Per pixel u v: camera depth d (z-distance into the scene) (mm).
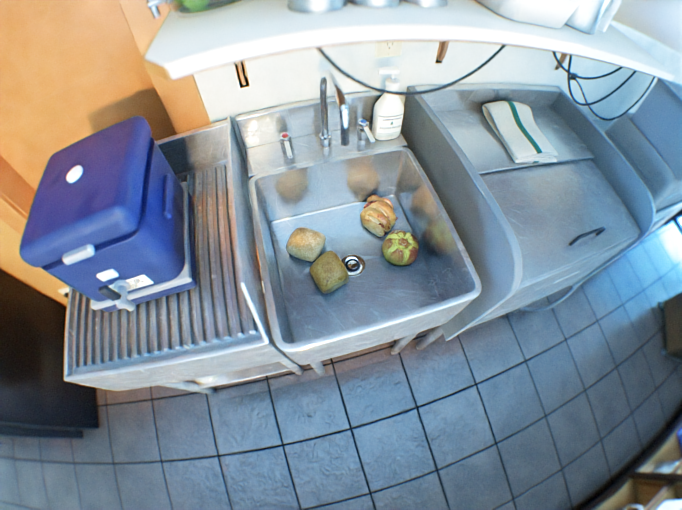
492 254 563
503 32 314
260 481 1053
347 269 796
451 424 1171
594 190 689
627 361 1242
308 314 739
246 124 679
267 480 1057
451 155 619
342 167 749
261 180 708
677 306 1223
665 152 624
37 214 335
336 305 750
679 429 878
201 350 527
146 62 277
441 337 1361
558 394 1200
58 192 354
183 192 610
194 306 568
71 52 432
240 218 541
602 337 1321
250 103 659
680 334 1133
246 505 996
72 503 865
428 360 1311
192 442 1114
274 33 278
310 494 1034
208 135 661
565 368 1259
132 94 602
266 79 615
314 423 1183
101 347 508
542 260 582
